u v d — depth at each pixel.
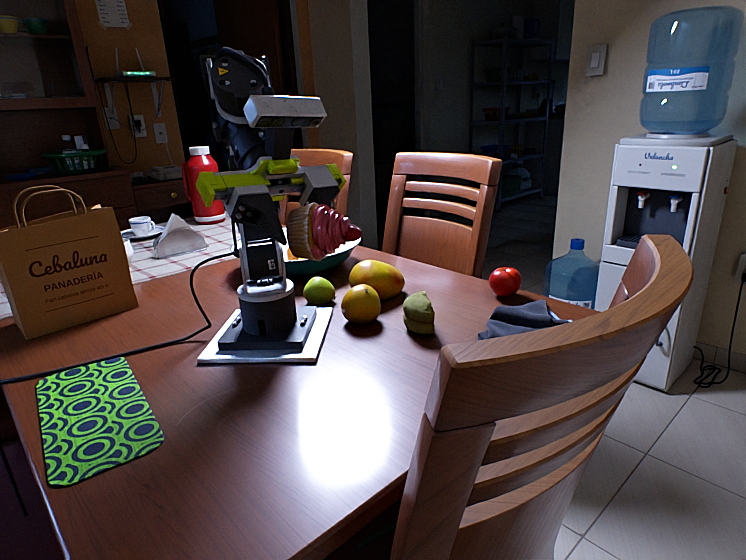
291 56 3.449
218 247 1.403
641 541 1.285
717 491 1.431
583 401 0.417
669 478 1.487
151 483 0.531
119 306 0.985
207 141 5.315
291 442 0.585
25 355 0.828
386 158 6.007
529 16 4.791
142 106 2.808
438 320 0.885
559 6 4.950
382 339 0.824
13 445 1.019
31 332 0.888
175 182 2.693
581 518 1.363
